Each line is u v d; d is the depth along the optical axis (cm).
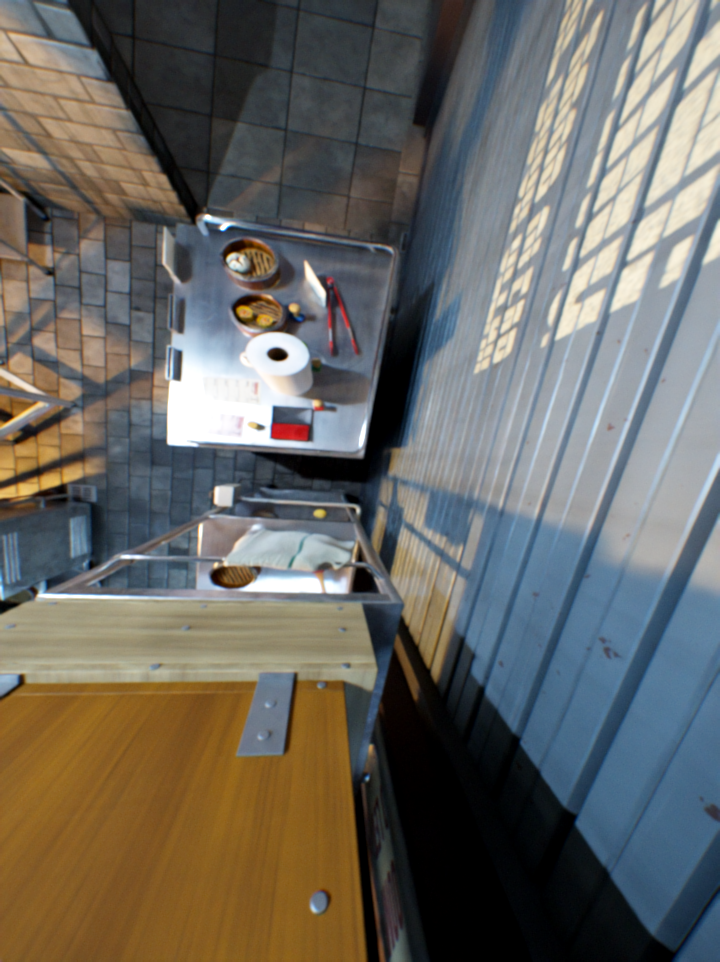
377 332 88.6
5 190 132.9
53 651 29.1
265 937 13.6
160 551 185.6
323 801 19.1
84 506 162.2
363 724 31.3
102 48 84.9
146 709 24.8
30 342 153.5
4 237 132.9
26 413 148.7
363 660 31.1
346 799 19.3
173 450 172.5
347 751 22.5
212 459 175.6
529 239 48.1
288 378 71.3
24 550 131.9
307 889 15.2
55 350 155.2
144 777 19.7
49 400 146.1
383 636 45.3
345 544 61.0
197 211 146.8
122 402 163.9
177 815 17.8
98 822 17.2
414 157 149.9
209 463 175.9
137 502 177.2
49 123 102.8
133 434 168.1
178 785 19.4
